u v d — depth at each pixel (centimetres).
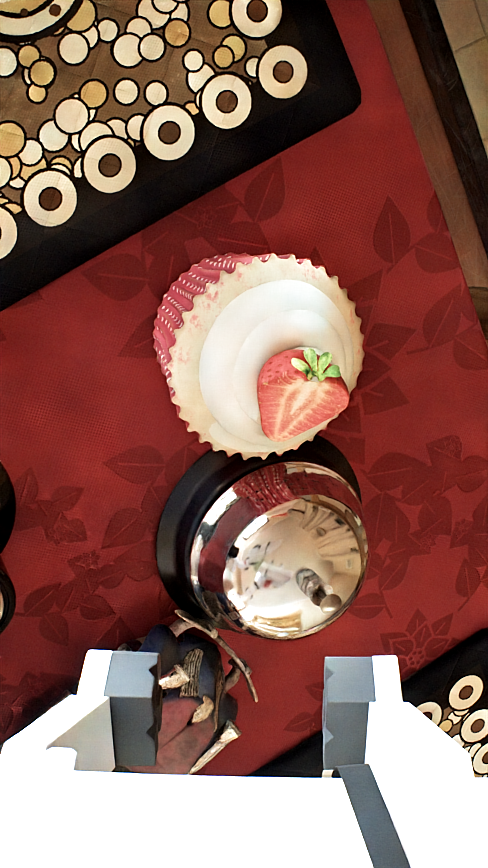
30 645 44.5
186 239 41.3
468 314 46.8
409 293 45.4
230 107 39.7
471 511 50.3
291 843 18.3
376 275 44.6
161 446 43.7
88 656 24.1
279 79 40.0
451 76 121.6
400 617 50.9
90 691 23.1
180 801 19.1
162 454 43.8
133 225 39.9
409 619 51.1
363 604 49.9
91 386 41.8
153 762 23.8
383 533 48.9
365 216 43.6
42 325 40.4
